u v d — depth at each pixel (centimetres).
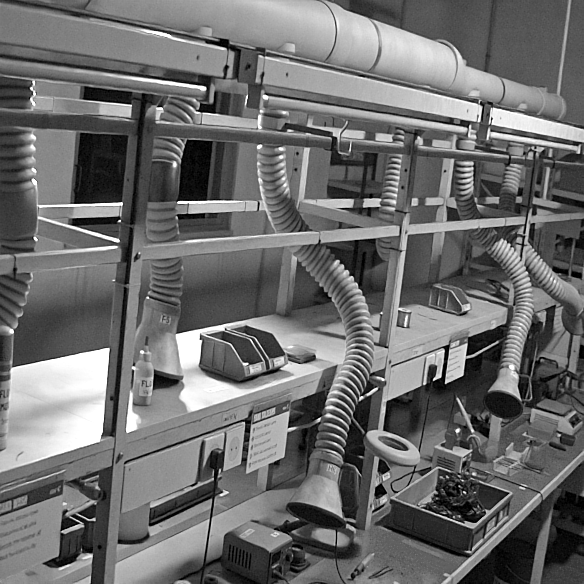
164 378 259.2
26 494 190.8
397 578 310.2
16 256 181.2
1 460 189.8
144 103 204.6
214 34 254.6
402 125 265.8
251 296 796.7
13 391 228.8
